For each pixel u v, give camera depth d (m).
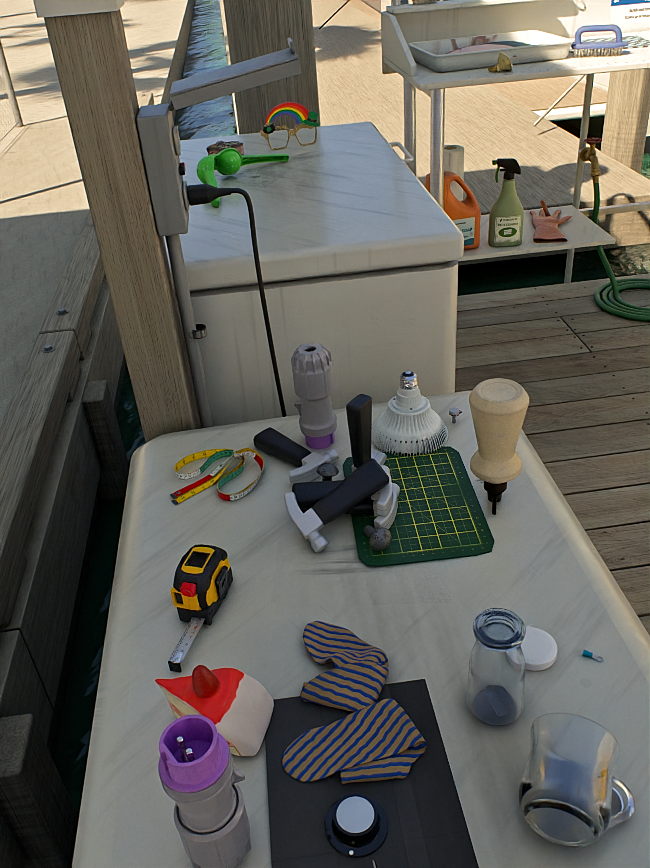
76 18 0.988
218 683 0.755
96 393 2.679
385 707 0.789
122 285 1.188
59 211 4.434
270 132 1.836
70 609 2.198
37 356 2.590
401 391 1.159
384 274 1.338
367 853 0.678
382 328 1.390
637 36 2.569
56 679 1.995
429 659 0.851
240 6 2.566
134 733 0.806
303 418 1.183
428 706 0.802
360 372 1.434
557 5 2.614
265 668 0.860
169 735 0.617
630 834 0.677
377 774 0.732
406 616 0.905
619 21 2.666
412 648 0.866
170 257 1.212
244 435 1.252
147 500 1.133
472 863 0.668
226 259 1.290
